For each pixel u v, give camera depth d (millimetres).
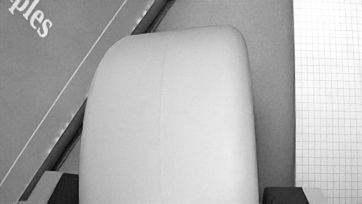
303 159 323
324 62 336
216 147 82
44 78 336
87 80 331
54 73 336
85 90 329
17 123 332
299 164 323
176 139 84
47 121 329
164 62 95
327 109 328
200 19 365
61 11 345
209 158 82
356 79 330
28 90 336
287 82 345
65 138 345
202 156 82
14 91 337
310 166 322
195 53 96
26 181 321
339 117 326
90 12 342
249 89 90
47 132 327
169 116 86
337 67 333
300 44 341
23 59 342
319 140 324
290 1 358
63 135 339
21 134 329
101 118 88
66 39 340
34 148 326
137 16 336
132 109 88
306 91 333
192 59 94
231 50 95
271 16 358
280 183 331
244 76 91
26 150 326
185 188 81
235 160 81
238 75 90
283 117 340
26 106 333
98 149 86
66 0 347
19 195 320
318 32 341
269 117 342
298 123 329
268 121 341
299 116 330
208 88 88
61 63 336
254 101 346
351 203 312
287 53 350
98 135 87
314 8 345
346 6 342
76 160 355
